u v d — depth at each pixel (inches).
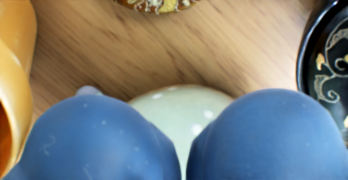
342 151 3.95
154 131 4.08
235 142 3.82
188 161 4.15
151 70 24.14
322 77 19.53
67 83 24.91
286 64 23.26
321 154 3.81
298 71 20.13
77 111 3.88
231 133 3.84
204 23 22.94
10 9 21.69
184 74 24.03
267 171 3.74
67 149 3.79
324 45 19.22
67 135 3.81
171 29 23.22
